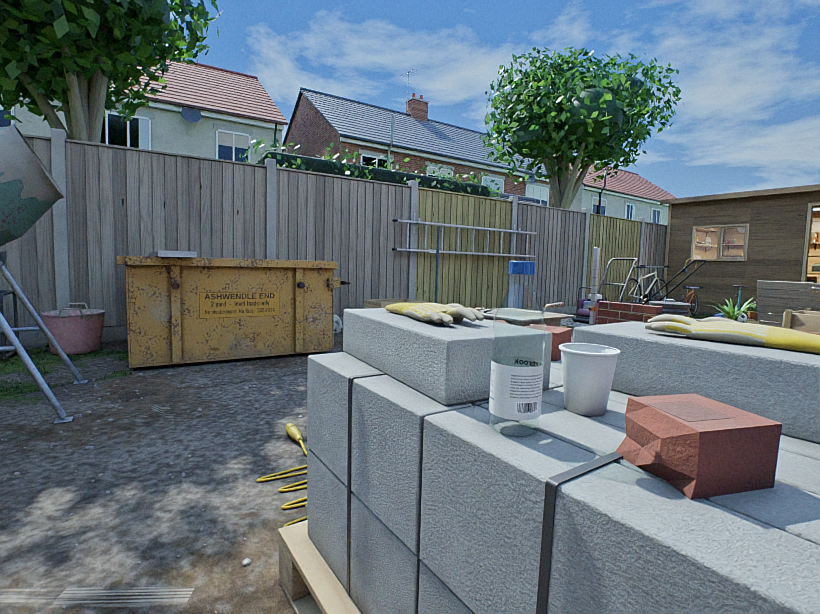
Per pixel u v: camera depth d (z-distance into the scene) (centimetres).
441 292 595.3
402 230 551.6
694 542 32.0
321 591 82.1
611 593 35.9
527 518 43.7
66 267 367.1
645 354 68.6
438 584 57.1
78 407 218.4
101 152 374.8
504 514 46.4
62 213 362.1
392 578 67.3
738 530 33.5
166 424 200.7
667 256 903.9
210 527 123.6
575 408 61.2
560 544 40.3
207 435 189.8
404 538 63.9
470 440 51.3
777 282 478.2
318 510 92.9
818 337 58.1
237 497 140.4
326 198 492.9
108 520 124.4
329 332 368.1
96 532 118.5
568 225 729.3
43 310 362.6
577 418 59.4
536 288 699.6
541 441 51.1
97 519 124.5
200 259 303.9
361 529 75.8
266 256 460.9
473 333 68.9
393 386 73.0
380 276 540.3
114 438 182.4
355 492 77.3
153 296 294.3
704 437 37.9
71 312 364.2
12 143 193.3
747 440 39.1
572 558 39.2
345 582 82.4
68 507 129.8
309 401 95.4
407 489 62.8
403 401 65.1
